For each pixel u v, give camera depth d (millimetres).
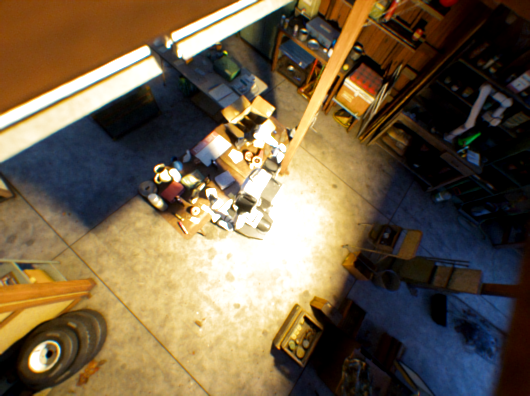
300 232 2937
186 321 2345
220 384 2205
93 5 209
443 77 2770
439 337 2768
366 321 2678
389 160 3659
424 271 2557
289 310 2567
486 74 2424
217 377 2221
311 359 2427
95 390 2025
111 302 2286
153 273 2451
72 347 1805
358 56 3144
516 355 201
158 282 2429
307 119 2026
